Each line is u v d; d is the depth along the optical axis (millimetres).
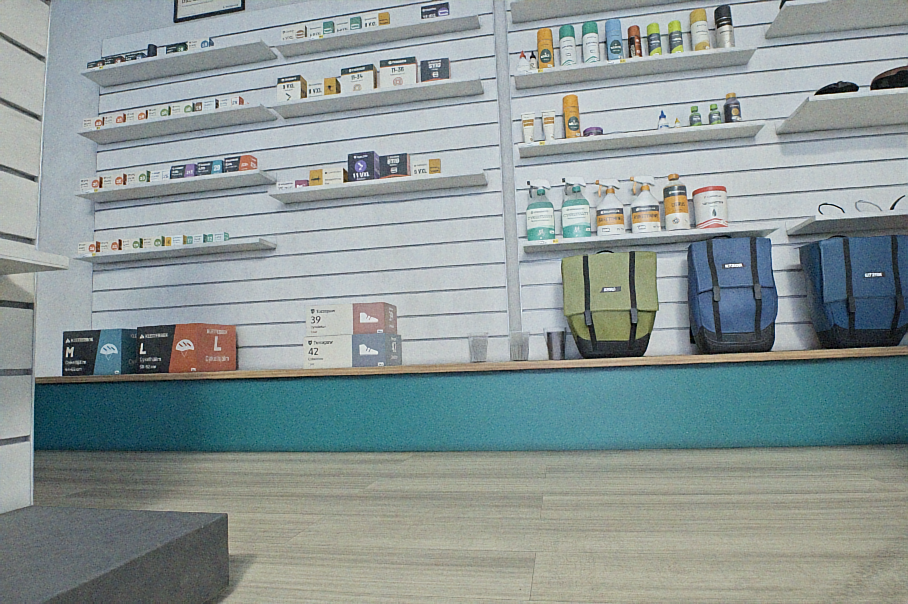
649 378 1803
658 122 2201
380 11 2467
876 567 761
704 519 1030
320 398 2006
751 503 1117
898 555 798
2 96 807
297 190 2303
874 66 2066
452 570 837
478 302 2275
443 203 2338
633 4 2233
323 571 849
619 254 1921
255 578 827
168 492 1411
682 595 714
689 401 1775
